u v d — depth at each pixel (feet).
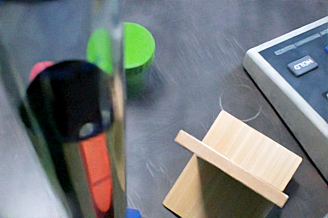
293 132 1.465
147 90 1.540
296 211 1.373
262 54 1.507
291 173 1.284
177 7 1.716
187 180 1.334
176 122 1.491
